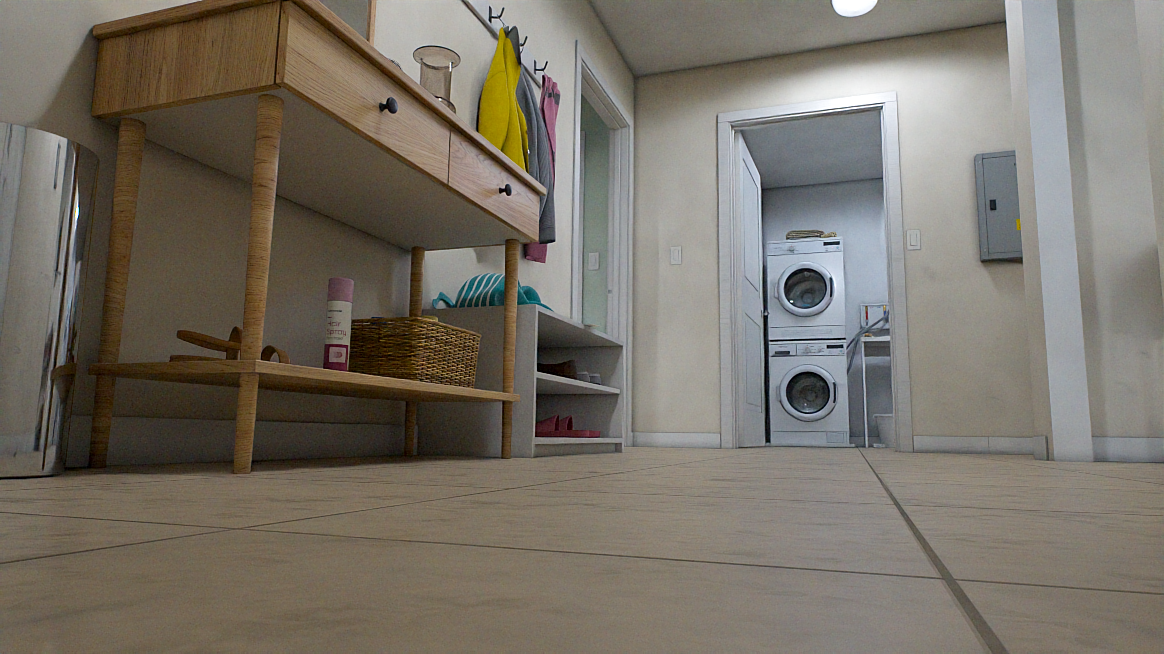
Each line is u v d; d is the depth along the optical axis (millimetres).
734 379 4533
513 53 2825
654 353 4676
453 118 1714
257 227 1228
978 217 4146
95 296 1357
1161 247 1726
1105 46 2977
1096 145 2939
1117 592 351
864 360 6144
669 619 286
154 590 324
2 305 995
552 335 2840
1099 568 417
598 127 5022
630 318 4657
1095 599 334
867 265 6785
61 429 1062
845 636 265
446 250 2558
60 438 1061
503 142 2698
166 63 1310
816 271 6103
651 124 4898
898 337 4207
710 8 4173
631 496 861
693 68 4855
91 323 1348
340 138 1444
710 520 627
